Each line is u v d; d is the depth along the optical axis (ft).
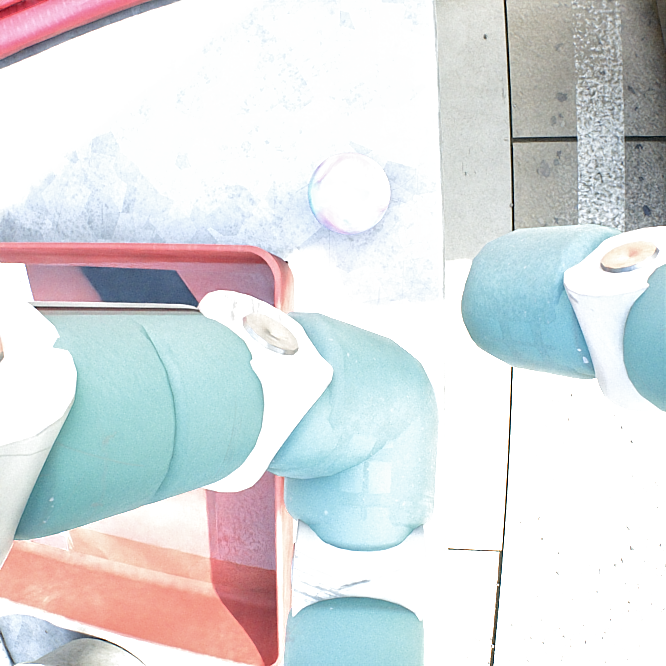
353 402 0.208
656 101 2.448
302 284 0.919
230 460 0.168
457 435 3.015
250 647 0.946
